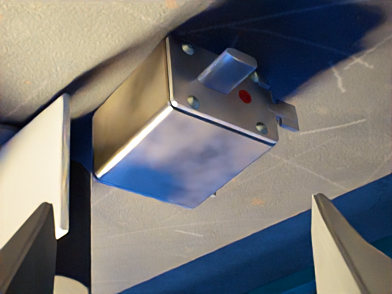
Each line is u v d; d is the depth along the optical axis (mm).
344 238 168
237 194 341
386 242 1967
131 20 248
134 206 342
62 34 251
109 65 265
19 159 275
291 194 345
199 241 374
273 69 274
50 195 249
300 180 336
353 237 168
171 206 345
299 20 255
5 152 285
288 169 328
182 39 257
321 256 182
